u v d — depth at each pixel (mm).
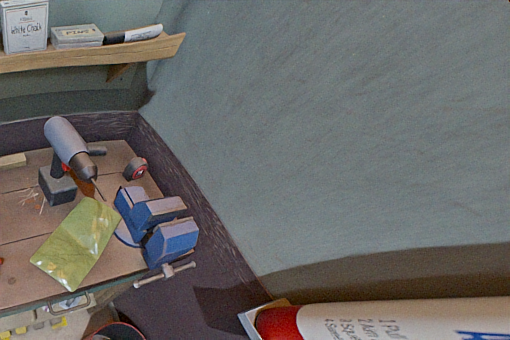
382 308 251
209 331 572
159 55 383
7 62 341
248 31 351
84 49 346
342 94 289
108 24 397
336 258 314
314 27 302
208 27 395
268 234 374
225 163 417
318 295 338
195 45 417
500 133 237
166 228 396
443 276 268
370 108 277
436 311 229
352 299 314
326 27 295
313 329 280
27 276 523
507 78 232
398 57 264
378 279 295
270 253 378
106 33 403
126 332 1056
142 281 462
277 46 327
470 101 243
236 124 380
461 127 247
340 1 288
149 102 573
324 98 298
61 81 490
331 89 294
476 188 247
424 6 254
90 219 544
